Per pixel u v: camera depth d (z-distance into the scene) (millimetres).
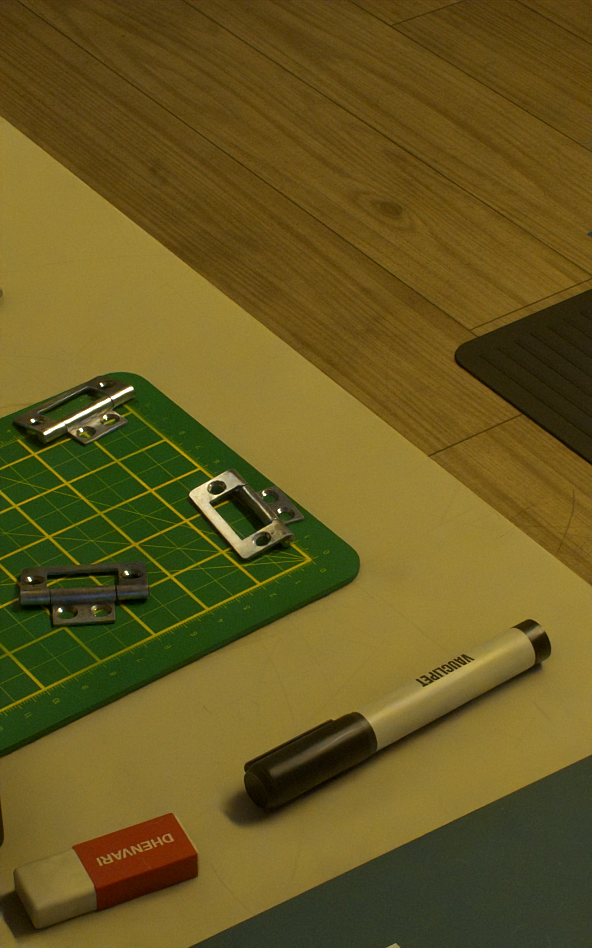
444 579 982
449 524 1010
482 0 3333
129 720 918
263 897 848
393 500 1022
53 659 939
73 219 1196
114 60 3200
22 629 953
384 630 958
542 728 914
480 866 832
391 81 3155
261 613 960
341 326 2717
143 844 852
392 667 941
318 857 863
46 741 909
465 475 2505
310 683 934
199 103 3111
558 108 3100
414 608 968
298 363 1100
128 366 1098
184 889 851
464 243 2851
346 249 2841
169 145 3028
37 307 1136
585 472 2509
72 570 977
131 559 986
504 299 2759
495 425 2572
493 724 916
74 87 3143
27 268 1162
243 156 3007
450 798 886
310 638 954
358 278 2793
